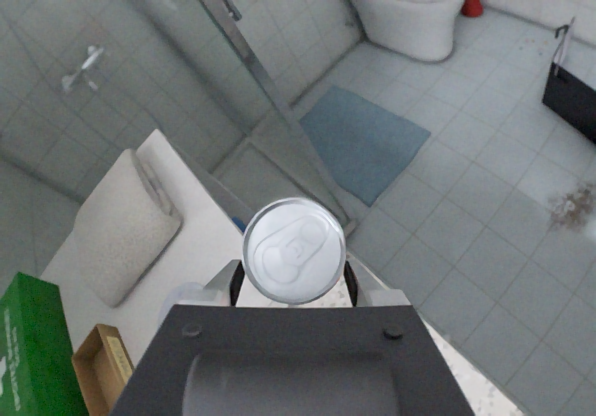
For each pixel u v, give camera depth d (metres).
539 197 1.068
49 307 0.443
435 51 1.450
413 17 1.273
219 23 0.525
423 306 1.094
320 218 0.166
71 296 0.473
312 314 0.104
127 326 0.394
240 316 0.102
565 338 0.853
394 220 1.271
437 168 1.286
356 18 1.683
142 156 0.542
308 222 0.164
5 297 0.422
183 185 0.460
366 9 1.463
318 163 0.936
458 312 1.037
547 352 0.862
